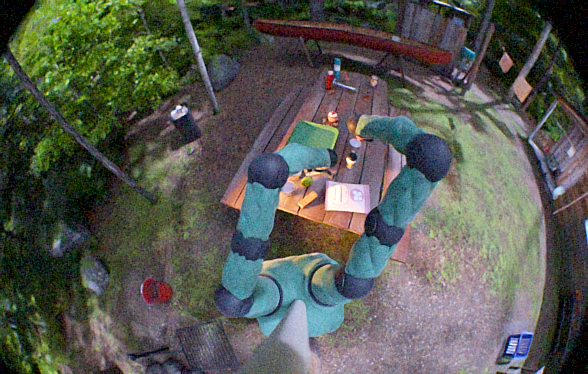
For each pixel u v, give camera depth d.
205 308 1.519
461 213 1.635
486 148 2.011
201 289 1.603
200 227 1.882
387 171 1.474
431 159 0.259
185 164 2.297
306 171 0.815
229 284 0.446
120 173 1.470
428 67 3.246
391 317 1.331
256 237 0.441
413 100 2.545
